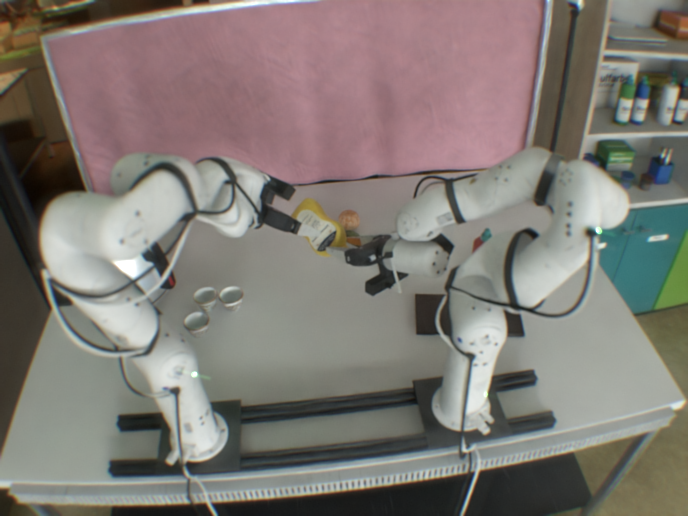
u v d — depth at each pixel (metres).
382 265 1.179
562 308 1.353
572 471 1.635
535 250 0.808
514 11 1.572
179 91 1.618
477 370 0.935
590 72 1.599
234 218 0.968
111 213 0.618
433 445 1.020
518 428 1.045
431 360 1.240
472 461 1.026
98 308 0.698
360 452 1.022
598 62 1.543
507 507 1.557
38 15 5.423
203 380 1.213
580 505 1.532
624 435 1.075
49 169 4.017
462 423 0.848
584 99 1.670
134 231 0.641
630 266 2.166
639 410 1.081
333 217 1.720
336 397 1.131
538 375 1.185
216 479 1.011
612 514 1.699
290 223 1.135
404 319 1.350
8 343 1.906
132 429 1.093
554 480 1.616
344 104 1.713
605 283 1.421
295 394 1.177
